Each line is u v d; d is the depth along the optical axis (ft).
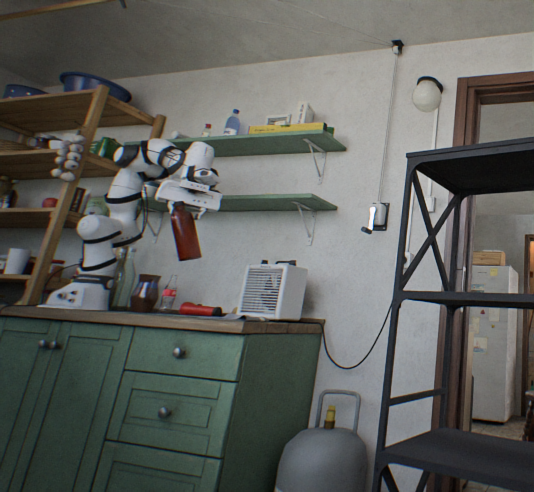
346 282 6.284
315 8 6.529
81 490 4.689
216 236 7.117
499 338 13.603
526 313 15.568
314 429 5.122
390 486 3.682
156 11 6.817
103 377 5.058
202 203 5.289
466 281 5.992
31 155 7.184
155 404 4.780
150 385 4.858
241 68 8.124
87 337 5.285
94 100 7.077
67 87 7.642
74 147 6.641
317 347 6.020
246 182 7.292
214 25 7.066
